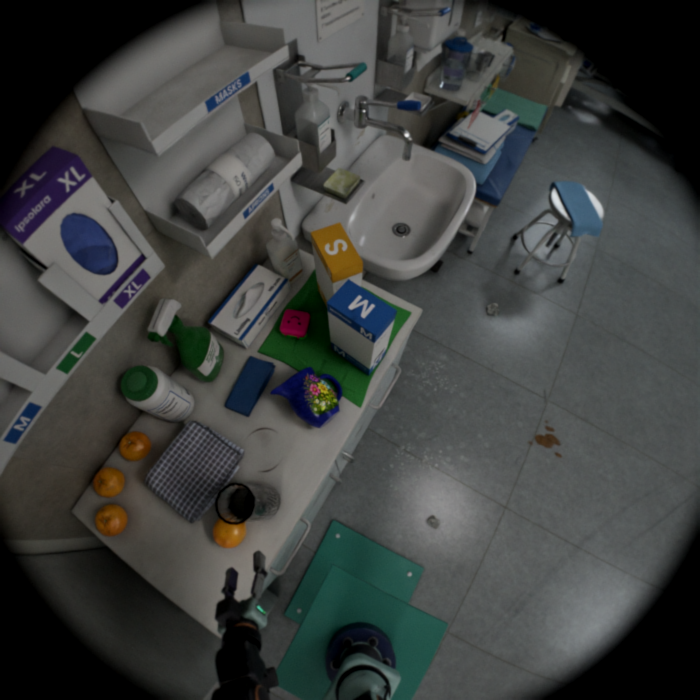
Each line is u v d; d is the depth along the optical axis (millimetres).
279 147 655
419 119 1497
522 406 1702
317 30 651
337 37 721
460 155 1632
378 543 1470
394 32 908
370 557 1437
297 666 768
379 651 747
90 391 639
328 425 804
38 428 557
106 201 416
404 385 1744
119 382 702
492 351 1816
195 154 585
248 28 455
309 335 891
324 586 842
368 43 836
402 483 1566
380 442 1636
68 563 718
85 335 481
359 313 657
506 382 1750
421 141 1684
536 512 1511
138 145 388
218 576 681
